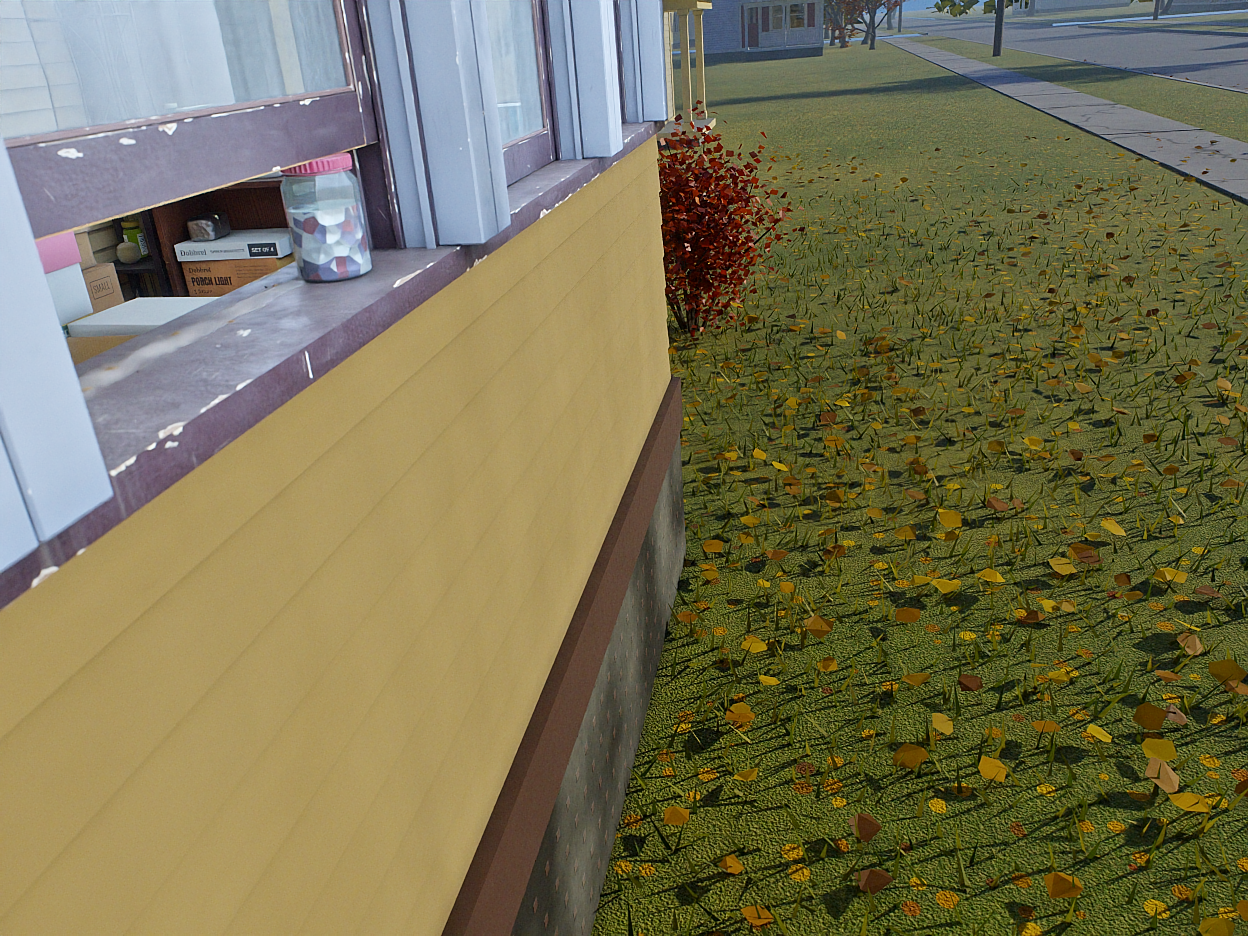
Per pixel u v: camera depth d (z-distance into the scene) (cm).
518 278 181.1
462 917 148.6
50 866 72.1
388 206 144.1
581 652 217.0
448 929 146.7
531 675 192.4
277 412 101.7
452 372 149.8
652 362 329.4
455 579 152.3
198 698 88.2
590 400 239.8
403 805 132.8
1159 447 455.5
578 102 228.3
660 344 345.8
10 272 59.6
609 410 261.9
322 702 111.3
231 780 93.4
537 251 193.6
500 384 172.7
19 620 68.9
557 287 208.7
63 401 63.9
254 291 126.2
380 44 134.8
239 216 350.5
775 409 526.5
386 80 136.6
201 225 329.2
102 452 77.0
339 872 115.7
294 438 104.6
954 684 295.1
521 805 173.6
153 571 82.4
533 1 215.4
